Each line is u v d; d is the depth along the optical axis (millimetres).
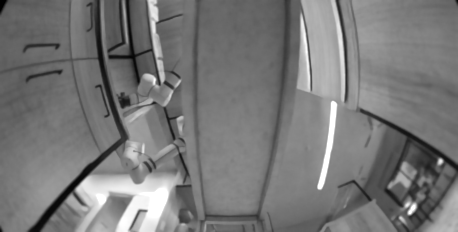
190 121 471
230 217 709
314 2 497
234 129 526
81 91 339
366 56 341
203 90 474
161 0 1474
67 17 208
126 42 826
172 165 2096
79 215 1531
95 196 2351
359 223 817
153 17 1299
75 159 284
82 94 344
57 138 227
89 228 1510
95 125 402
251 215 722
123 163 692
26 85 114
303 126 3192
